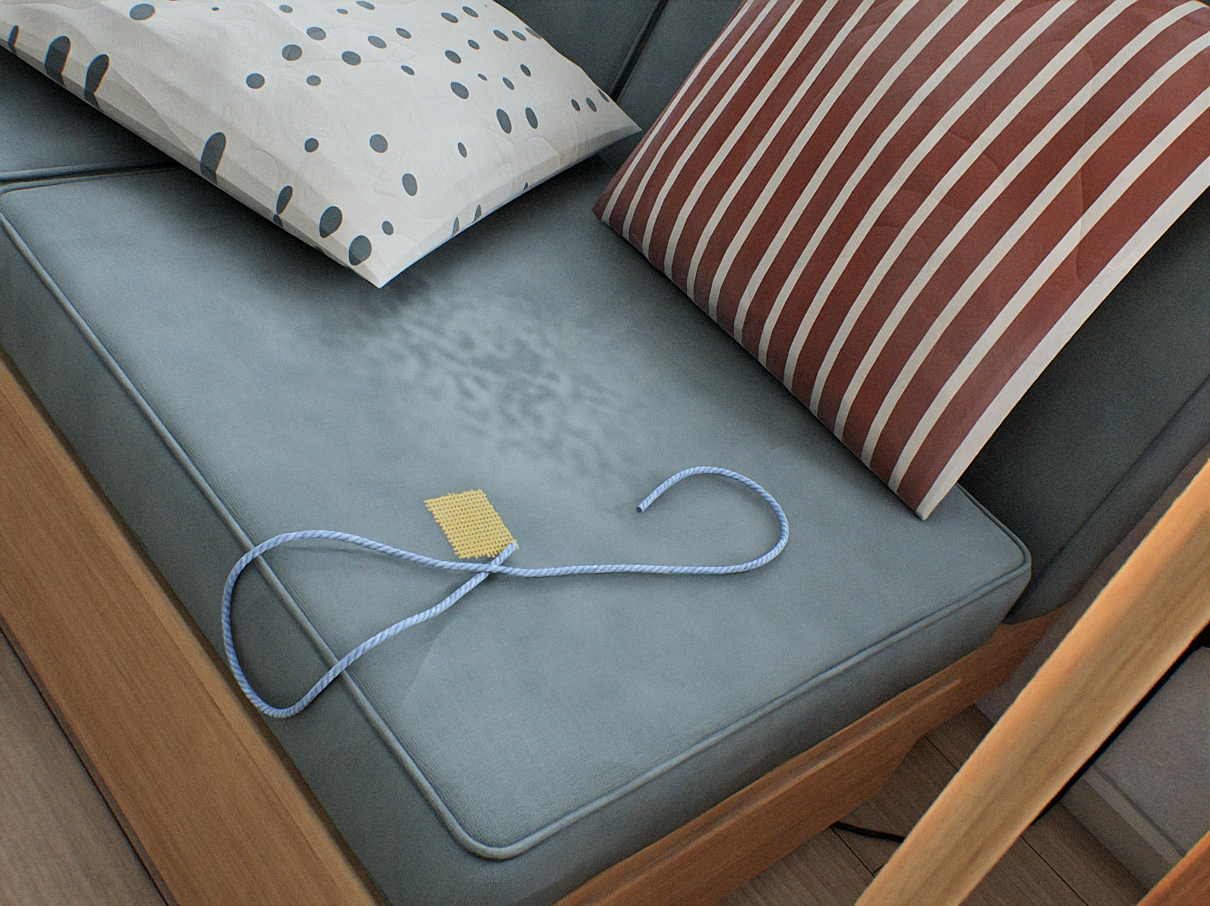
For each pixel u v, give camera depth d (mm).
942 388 1049
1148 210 1006
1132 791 1489
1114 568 1445
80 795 1160
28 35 1067
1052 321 1032
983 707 1599
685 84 1196
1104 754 1502
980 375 1043
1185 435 1114
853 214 1054
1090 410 1128
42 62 1069
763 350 1141
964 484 1203
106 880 1115
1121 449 1119
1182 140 990
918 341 1044
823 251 1072
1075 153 999
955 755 1535
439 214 1065
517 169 1156
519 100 1174
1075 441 1139
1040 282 1021
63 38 1062
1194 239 1066
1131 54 997
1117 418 1116
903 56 1048
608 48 1410
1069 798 1526
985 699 1594
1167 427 1101
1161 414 1098
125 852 1137
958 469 1074
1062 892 1443
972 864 506
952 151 1024
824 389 1104
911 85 1040
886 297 1049
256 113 1036
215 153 1037
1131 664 442
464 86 1125
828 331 1084
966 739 1559
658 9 1383
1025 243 1015
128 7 1063
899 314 1045
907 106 1039
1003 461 1179
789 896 1322
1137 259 1028
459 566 870
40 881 1098
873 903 541
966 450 1066
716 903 1289
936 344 1040
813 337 1094
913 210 1034
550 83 1222
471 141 1106
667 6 1371
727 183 1128
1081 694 454
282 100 1040
